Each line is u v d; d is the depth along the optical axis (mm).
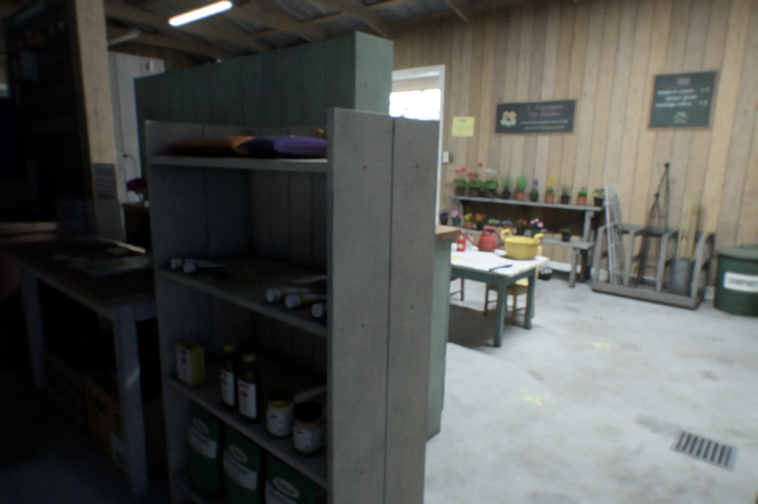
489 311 3865
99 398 1913
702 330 3518
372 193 1019
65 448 2004
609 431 2197
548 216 5180
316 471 1112
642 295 4167
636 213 4615
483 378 2699
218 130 1584
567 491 1798
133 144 3023
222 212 1638
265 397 1443
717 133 4120
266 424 1300
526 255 3277
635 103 4494
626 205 4663
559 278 4956
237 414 1347
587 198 4891
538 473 1897
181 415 1631
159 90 2306
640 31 4390
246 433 1279
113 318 1612
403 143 1073
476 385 2616
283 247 1622
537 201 5084
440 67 5790
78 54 2598
